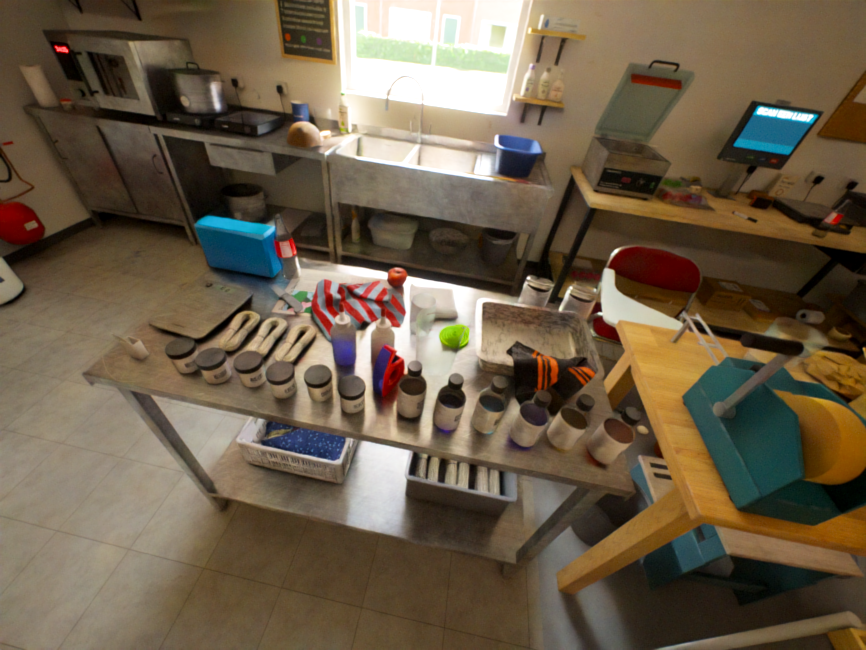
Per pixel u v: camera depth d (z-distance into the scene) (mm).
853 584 1408
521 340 994
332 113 2564
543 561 1364
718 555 1065
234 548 1293
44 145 2473
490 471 1344
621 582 1336
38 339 1940
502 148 2065
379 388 777
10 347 1878
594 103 2254
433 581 1279
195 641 1094
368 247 2697
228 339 862
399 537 1203
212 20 2313
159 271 2524
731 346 1076
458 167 2560
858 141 2127
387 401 791
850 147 2168
